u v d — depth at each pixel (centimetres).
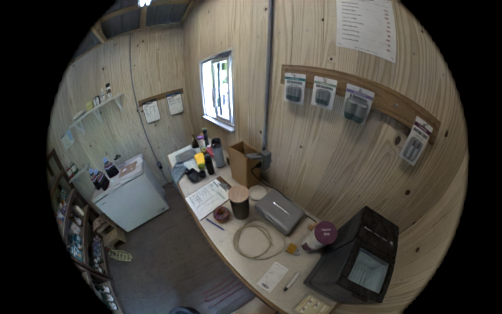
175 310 34.5
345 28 18.3
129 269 54.5
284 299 29.7
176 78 128.9
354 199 43.9
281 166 72.3
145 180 107.3
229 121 99.8
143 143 133.6
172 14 58.4
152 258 84.5
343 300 17.3
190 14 63.9
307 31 28.0
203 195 76.8
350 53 23.2
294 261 45.7
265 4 28.0
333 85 31.5
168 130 158.0
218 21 50.5
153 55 85.5
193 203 70.8
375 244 22.6
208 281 82.5
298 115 50.5
